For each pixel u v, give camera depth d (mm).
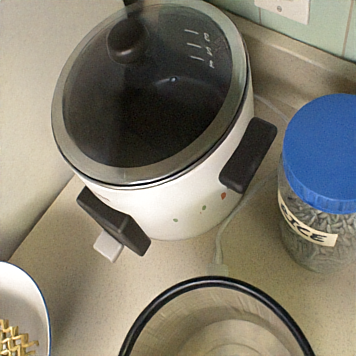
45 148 515
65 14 450
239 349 396
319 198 280
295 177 286
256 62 485
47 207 566
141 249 433
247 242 447
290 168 289
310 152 291
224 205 411
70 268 491
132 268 470
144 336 305
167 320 326
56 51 463
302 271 418
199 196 366
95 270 481
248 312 355
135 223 399
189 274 449
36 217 557
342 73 402
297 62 433
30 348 452
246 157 351
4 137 457
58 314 469
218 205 401
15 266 411
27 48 431
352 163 279
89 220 513
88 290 472
